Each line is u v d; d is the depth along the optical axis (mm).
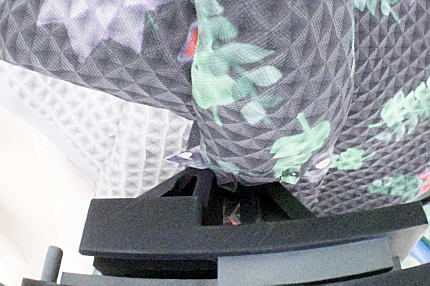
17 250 185
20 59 79
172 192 102
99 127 131
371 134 140
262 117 82
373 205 171
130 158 124
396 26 109
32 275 207
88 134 132
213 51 72
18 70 96
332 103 88
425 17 108
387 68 119
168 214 78
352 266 66
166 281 73
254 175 102
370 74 118
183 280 73
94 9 77
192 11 82
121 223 77
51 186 151
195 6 75
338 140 143
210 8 68
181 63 87
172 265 78
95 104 124
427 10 107
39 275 193
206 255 71
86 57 82
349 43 82
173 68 88
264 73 73
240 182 107
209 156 104
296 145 93
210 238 73
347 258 67
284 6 65
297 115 84
